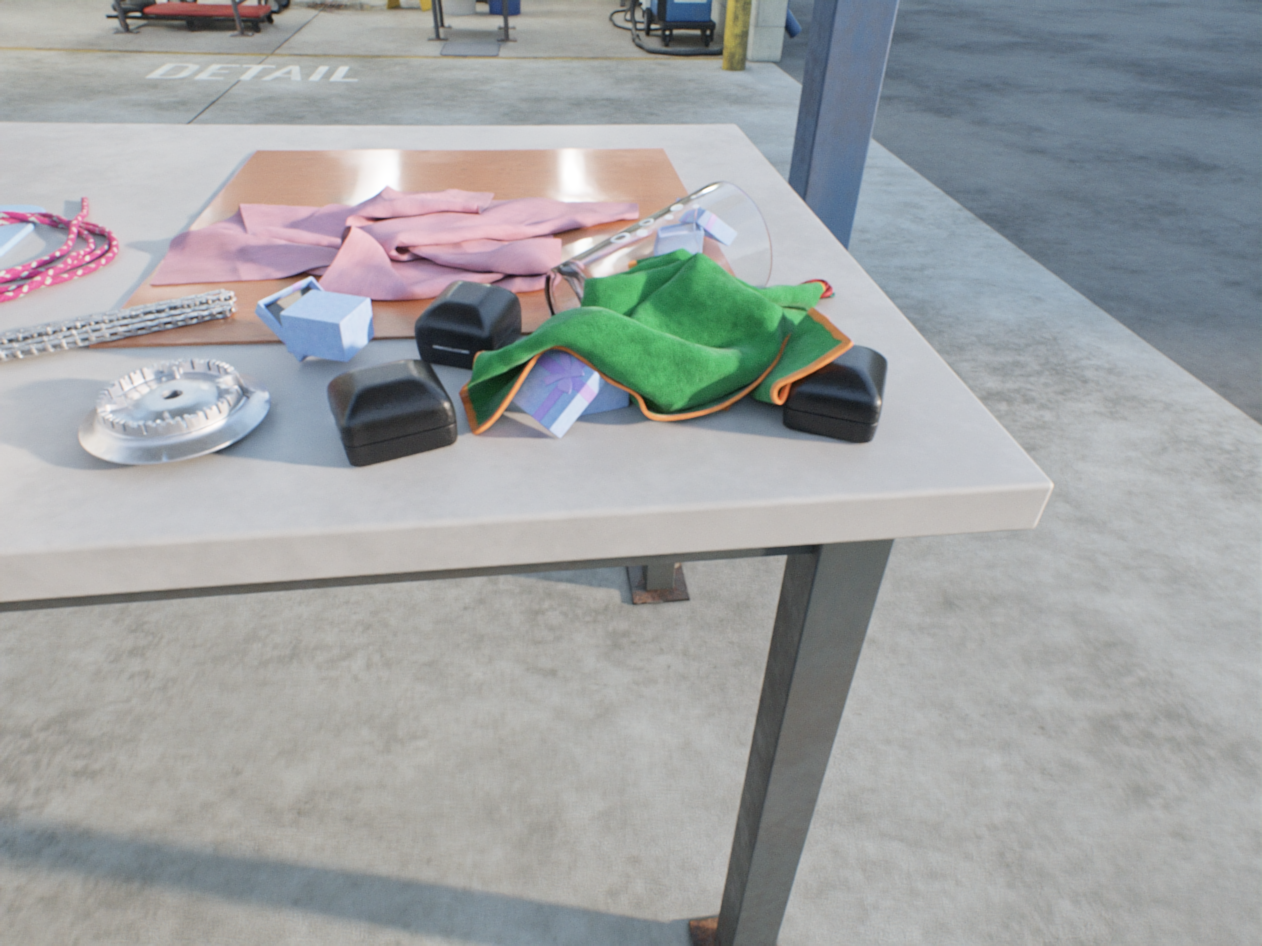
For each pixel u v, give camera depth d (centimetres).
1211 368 210.5
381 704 121.0
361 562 40.7
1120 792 112.7
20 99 395.7
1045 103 448.4
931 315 232.6
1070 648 133.2
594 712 120.6
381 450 42.8
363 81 454.6
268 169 82.6
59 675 124.3
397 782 110.9
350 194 77.3
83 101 397.6
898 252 270.7
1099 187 330.4
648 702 122.3
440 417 43.3
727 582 143.3
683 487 42.5
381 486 41.9
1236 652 133.7
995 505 44.0
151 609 135.2
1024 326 228.1
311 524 39.4
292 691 122.5
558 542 41.6
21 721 117.7
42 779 110.6
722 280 47.6
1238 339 224.0
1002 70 520.4
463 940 95.1
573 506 41.0
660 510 41.2
